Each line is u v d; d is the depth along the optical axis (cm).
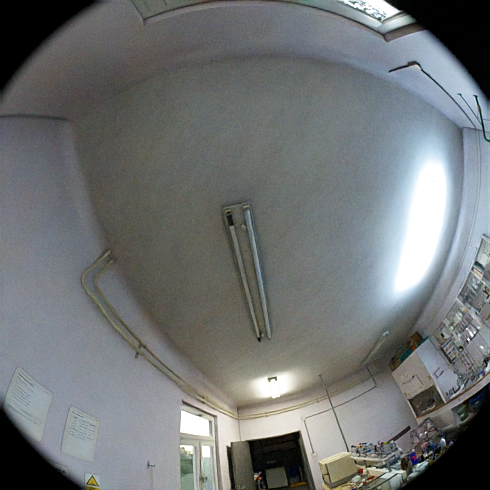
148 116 62.8
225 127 71.4
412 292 164.2
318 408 240.5
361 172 86.5
